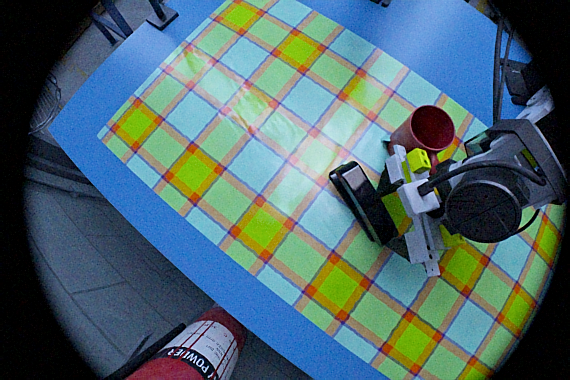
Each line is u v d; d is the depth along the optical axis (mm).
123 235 829
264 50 502
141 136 461
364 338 393
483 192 181
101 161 452
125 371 271
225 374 368
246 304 404
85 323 390
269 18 520
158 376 259
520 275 412
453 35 521
